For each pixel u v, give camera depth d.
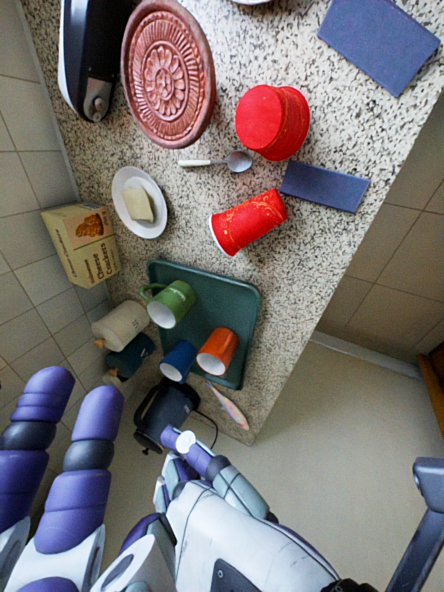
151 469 0.838
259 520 0.127
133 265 0.567
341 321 1.434
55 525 0.053
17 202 0.407
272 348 0.537
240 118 0.215
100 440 0.068
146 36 0.221
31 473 0.062
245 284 0.430
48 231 0.472
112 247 0.540
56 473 0.743
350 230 0.328
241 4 0.245
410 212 0.985
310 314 0.439
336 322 1.453
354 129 0.266
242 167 0.334
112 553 0.668
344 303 1.355
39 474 0.064
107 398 0.074
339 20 0.221
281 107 0.199
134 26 0.220
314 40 0.239
